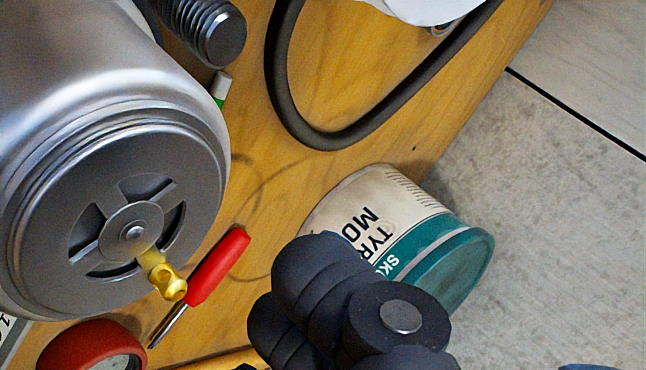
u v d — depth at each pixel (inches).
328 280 5.21
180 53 11.82
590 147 19.65
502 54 19.92
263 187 16.22
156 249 7.07
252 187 15.91
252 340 6.58
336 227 18.10
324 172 17.64
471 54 18.69
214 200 7.16
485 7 16.89
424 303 5.11
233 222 16.37
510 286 20.96
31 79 5.48
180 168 6.46
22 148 5.46
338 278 5.22
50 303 6.56
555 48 20.07
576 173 19.86
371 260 17.53
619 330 19.43
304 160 16.62
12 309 6.64
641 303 19.12
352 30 14.53
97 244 6.44
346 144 16.59
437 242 17.32
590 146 19.65
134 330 16.73
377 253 17.50
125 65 5.73
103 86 5.60
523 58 20.54
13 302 6.57
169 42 11.52
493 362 21.35
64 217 5.91
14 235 5.77
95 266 6.62
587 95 19.65
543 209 20.37
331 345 5.19
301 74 14.35
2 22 5.78
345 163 18.06
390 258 17.34
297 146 16.01
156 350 18.12
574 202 19.91
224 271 16.44
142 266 7.11
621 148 19.25
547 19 20.17
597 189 19.59
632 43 19.05
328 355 5.30
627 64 19.12
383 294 5.11
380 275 5.40
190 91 6.26
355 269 5.31
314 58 14.29
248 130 14.40
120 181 6.06
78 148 5.58
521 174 20.67
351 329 4.87
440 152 21.62
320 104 15.51
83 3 6.24
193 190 6.82
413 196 18.37
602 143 19.49
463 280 19.77
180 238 7.22
